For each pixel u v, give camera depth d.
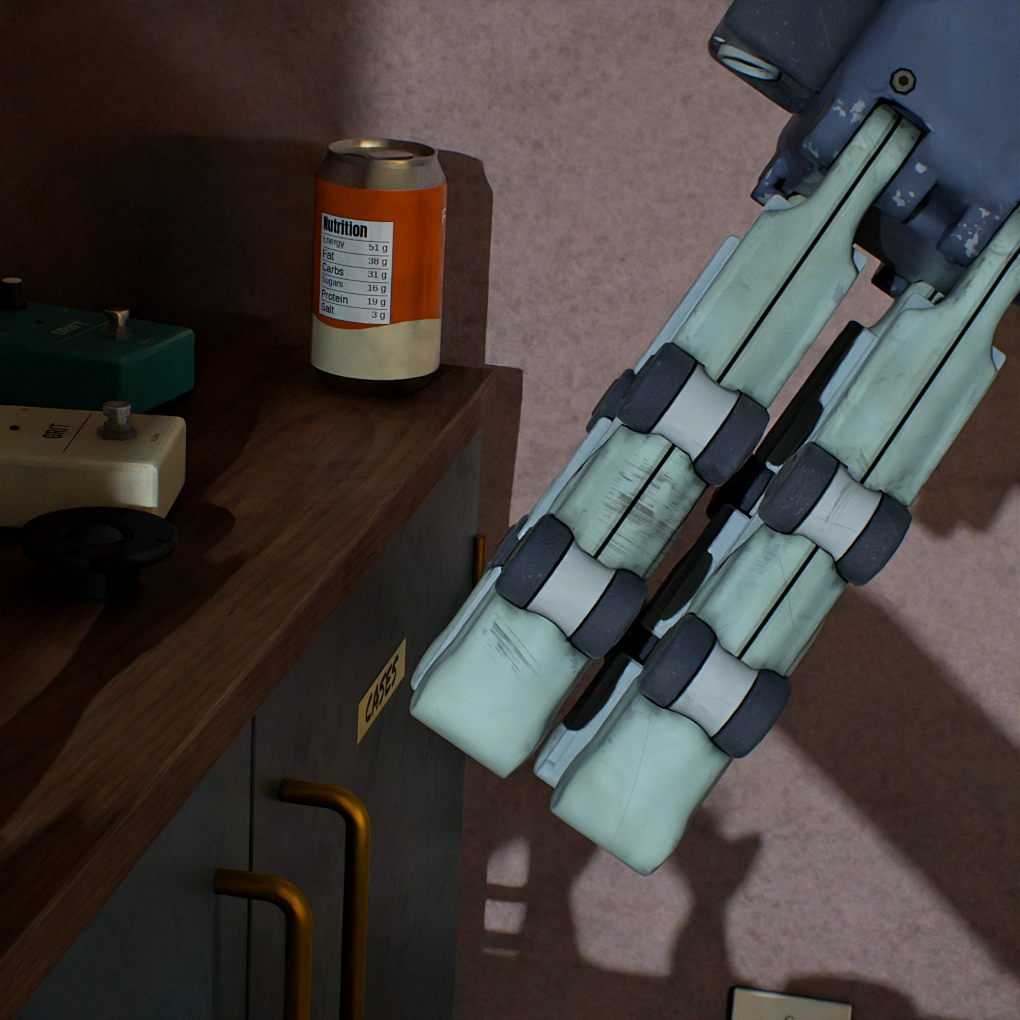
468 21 1.378
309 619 1.033
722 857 1.497
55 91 1.438
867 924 1.491
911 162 0.416
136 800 0.847
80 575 1.008
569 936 1.534
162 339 1.245
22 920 0.765
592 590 0.407
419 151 1.297
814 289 0.415
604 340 1.416
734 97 1.361
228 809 0.969
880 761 1.459
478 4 1.374
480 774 1.513
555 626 0.410
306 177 1.423
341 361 1.284
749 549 0.415
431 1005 1.404
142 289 1.464
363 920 1.051
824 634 1.442
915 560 1.418
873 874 1.481
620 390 0.483
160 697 0.926
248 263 1.446
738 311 0.413
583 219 1.398
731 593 0.414
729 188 1.376
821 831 1.479
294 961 0.964
